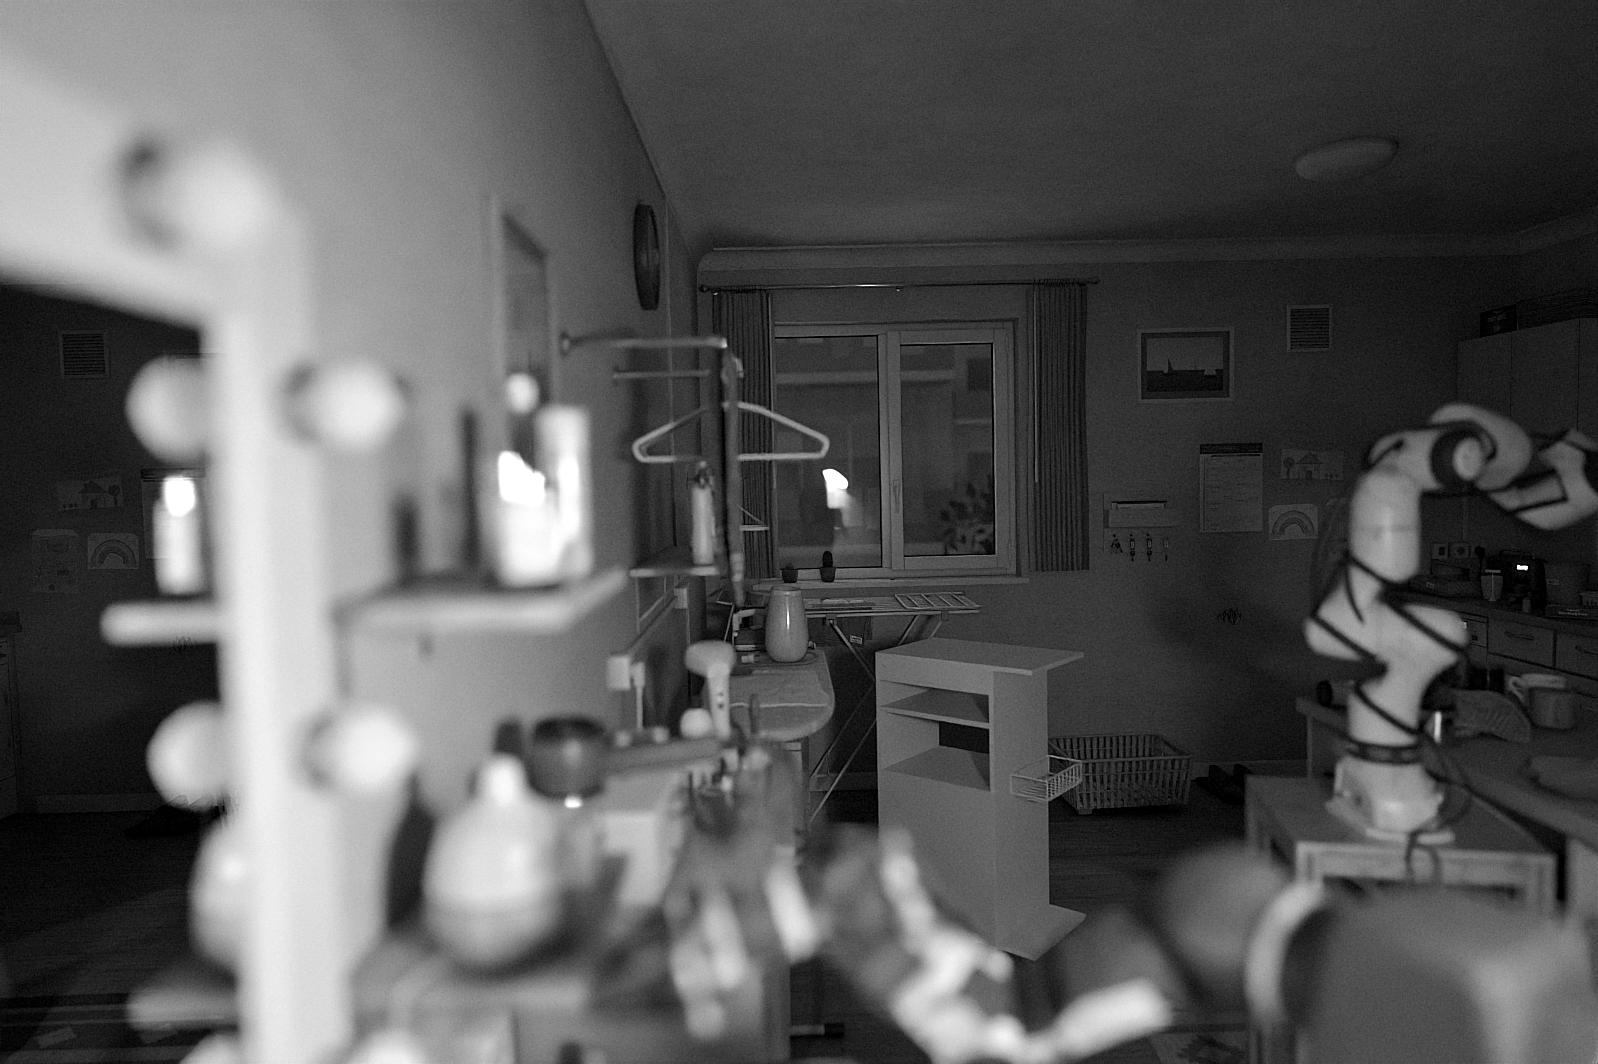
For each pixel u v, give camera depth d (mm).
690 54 2500
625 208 2524
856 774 4836
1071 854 3959
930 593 4704
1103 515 4791
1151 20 2371
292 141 788
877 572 4891
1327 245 4720
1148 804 4411
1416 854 1666
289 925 681
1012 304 4736
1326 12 2351
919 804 3235
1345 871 1693
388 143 984
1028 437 4723
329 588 833
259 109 738
